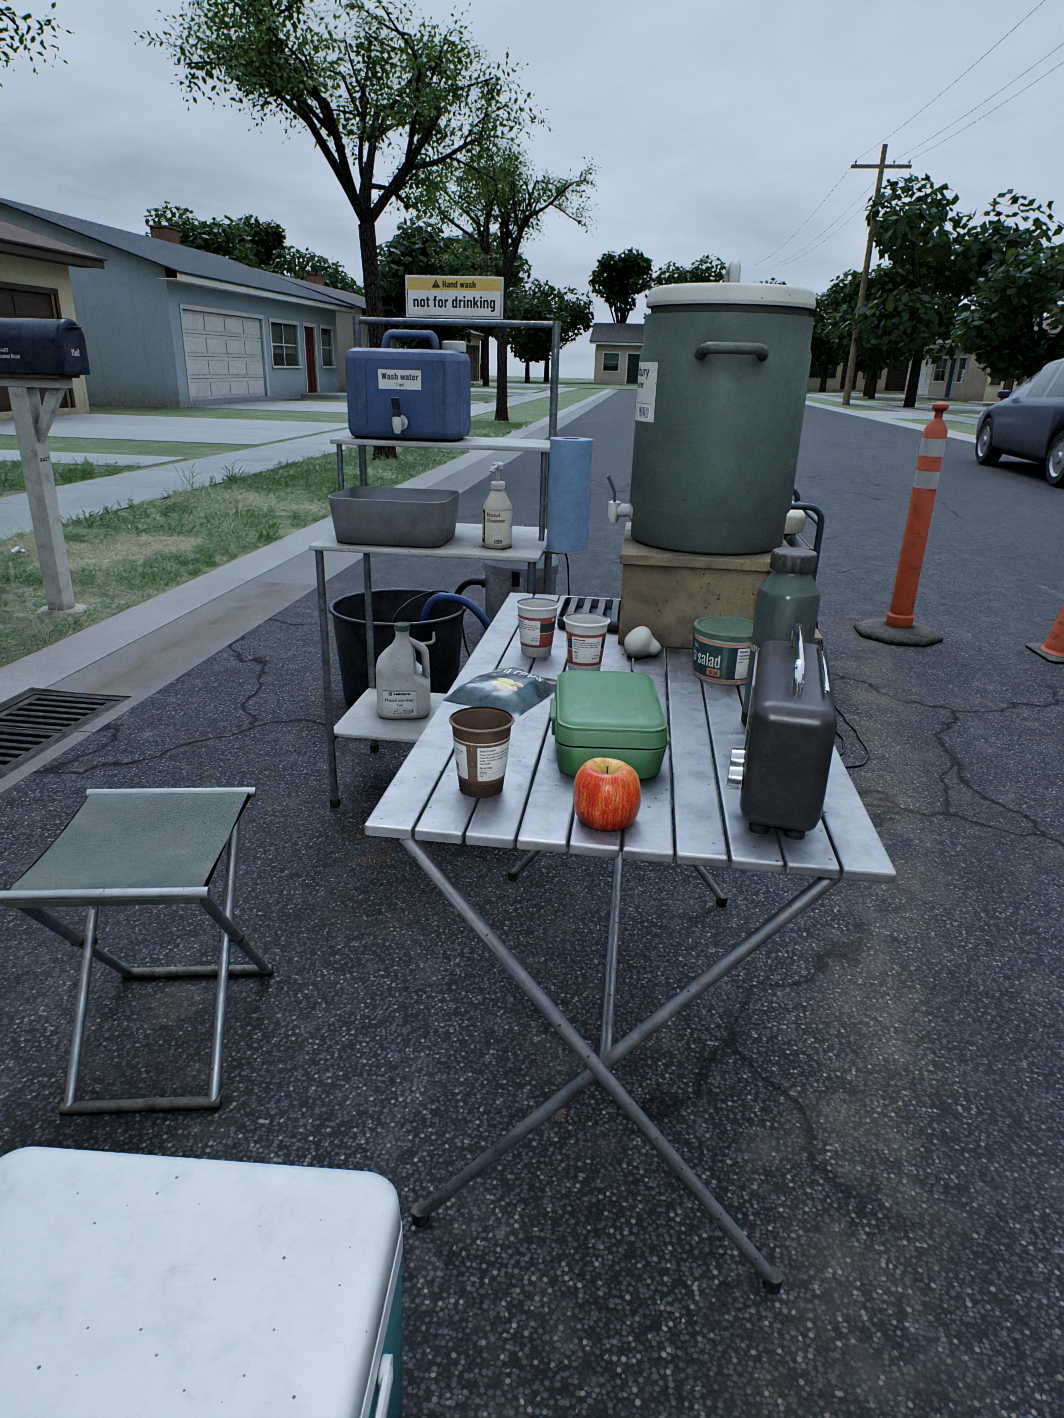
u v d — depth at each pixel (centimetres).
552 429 234.7
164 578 486.7
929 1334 113.4
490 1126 142.5
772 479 148.2
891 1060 158.6
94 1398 72.0
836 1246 124.5
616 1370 108.3
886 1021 168.2
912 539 398.7
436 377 215.7
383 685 242.5
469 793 100.5
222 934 151.9
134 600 438.2
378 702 245.7
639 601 154.2
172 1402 71.8
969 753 289.3
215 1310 78.8
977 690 347.8
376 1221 87.4
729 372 139.9
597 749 103.8
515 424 1685.5
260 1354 75.5
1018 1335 113.6
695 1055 158.5
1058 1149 141.2
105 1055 154.7
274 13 777.4
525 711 125.9
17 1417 70.5
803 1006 171.5
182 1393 72.5
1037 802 257.0
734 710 128.5
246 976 175.5
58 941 184.3
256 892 203.2
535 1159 136.8
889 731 305.3
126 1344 75.9
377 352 216.1
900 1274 120.9
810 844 92.5
